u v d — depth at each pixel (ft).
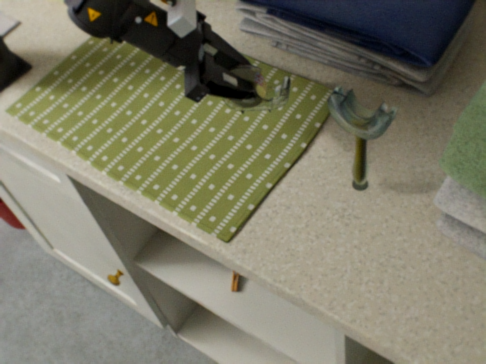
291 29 3.239
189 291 4.275
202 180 2.942
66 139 3.190
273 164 2.938
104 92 3.354
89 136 3.188
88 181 3.087
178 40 2.552
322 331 3.997
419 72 2.944
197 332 5.612
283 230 2.742
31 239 6.480
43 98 3.385
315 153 2.956
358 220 2.723
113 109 3.275
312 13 3.047
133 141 3.133
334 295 2.541
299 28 3.208
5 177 4.669
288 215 2.782
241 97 2.813
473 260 2.550
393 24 2.914
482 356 2.330
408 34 2.883
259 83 2.803
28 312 6.006
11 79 3.484
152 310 5.068
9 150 3.936
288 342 3.985
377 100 3.092
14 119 3.334
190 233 2.794
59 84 3.431
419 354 2.364
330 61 3.228
